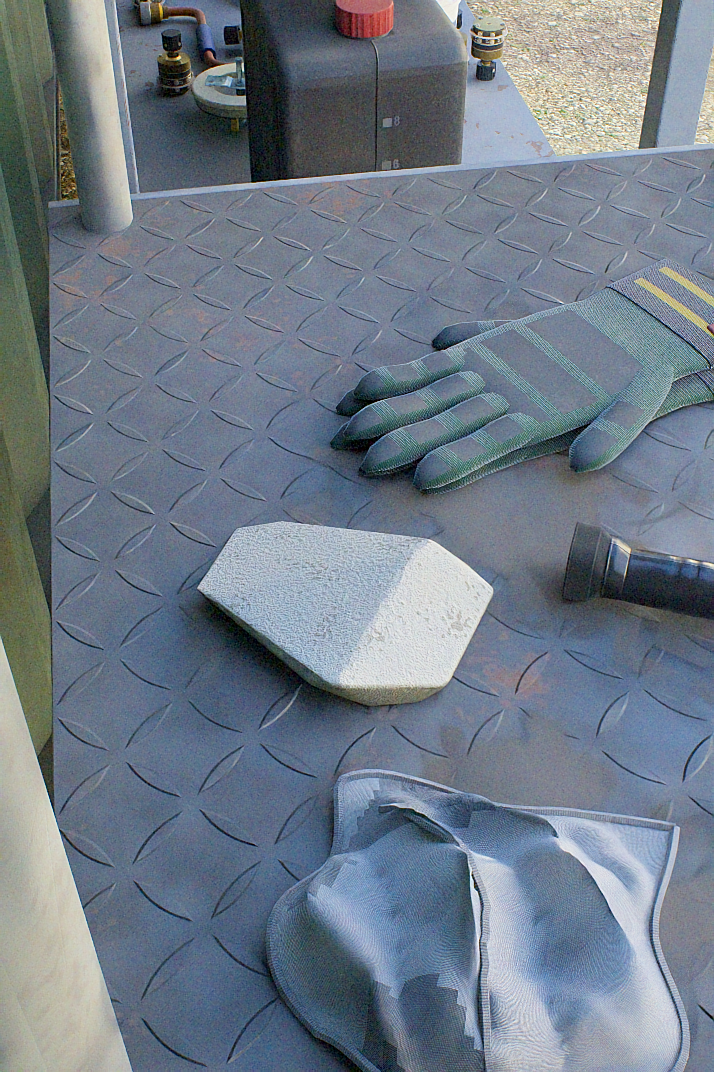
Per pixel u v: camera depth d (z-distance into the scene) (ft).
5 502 2.757
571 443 2.251
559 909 1.547
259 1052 1.505
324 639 1.852
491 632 1.968
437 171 2.972
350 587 1.904
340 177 2.953
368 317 2.558
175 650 1.946
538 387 2.289
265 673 1.913
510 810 1.630
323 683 1.813
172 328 2.535
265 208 2.857
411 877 1.552
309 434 2.303
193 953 1.595
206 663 1.925
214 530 2.130
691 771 1.784
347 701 1.875
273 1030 1.524
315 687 1.894
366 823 1.676
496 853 1.615
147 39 6.030
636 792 1.760
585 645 1.949
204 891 1.656
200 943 1.605
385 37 4.032
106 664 1.927
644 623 1.980
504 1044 1.428
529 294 2.613
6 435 3.510
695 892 1.649
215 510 2.164
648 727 1.839
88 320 2.556
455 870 1.496
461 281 2.647
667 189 2.910
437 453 2.160
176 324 2.544
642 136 3.989
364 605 1.879
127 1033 1.522
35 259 4.301
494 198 2.883
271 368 2.441
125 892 1.656
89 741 1.826
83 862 1.687
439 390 2.285
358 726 1.843
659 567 1.925
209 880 1.668
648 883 1.619
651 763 1.794
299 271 2.676
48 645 3.176
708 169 2.975
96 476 2.226
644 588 1.933
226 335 2.517
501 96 5.591
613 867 1.623
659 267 2.568
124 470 2.237
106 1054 0.467
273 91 4.098
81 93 2.558
